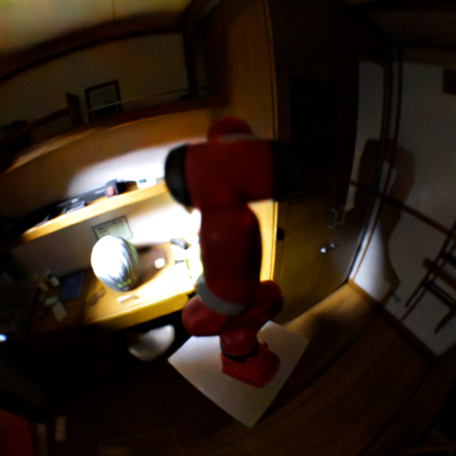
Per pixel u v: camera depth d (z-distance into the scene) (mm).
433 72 481
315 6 393
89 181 914
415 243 976
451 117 514
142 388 1097
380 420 663
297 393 998
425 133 704
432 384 562
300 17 411
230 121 336
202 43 783
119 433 785
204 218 269
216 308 347
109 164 925
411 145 821
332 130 717
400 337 1105
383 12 346
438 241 806
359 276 1547
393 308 1225
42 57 478
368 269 1434
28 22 233
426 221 864
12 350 771
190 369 620
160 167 1059
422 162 791
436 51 391
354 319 1373
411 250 1016
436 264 766
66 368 965
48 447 525
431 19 238
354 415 762
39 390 862
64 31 412
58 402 873
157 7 492
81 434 710
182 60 801
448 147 600
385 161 1039
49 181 802
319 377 1058
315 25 440
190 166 275
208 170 271
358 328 1296
